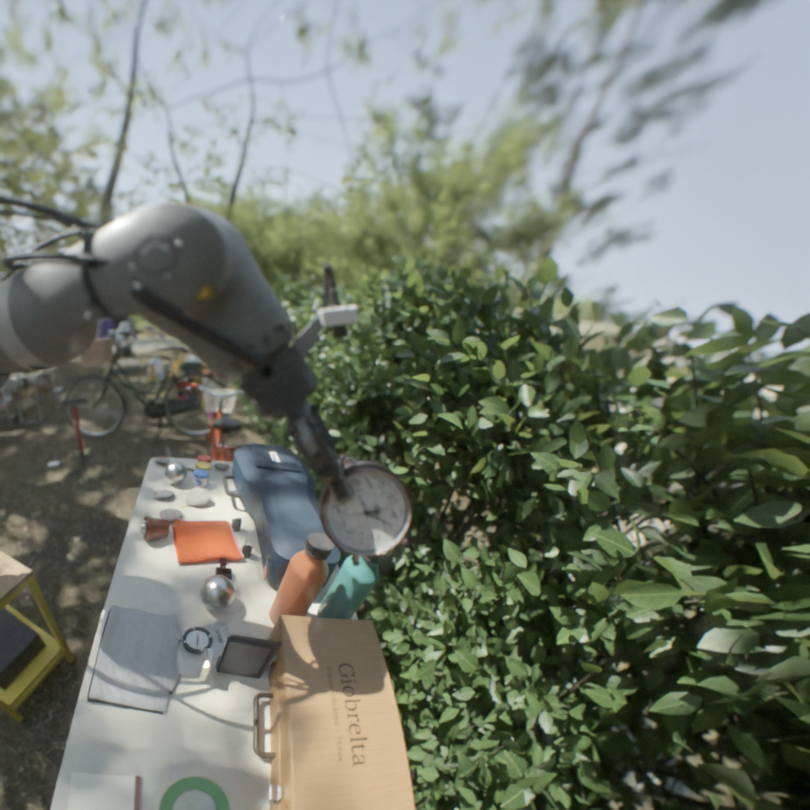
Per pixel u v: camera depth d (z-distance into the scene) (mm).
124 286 177
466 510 713
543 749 243
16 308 232
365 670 395
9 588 799
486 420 391
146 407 2944
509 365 295
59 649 1149
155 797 353
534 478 366
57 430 3459
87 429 3421
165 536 751
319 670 404
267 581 660
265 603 615
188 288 173
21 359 291
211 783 295
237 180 4101
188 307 188
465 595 489
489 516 462
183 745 412
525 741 257
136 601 623
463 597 520
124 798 347
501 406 321
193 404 2806
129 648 528
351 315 185
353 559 349
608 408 198
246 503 824
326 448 241
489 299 322
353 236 3488
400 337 709
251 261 180
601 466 191
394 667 823
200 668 509
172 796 284
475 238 2673
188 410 2920
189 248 149
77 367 7832
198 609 607
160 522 737
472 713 423
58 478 2479
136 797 348
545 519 358
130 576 675
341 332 206
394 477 267
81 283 183
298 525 623
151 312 196
